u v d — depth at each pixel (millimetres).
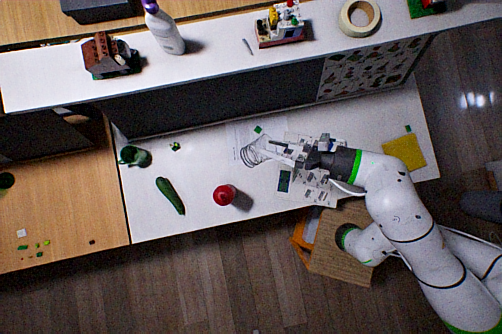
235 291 1695
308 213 1583
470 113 1825
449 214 1770
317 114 1038
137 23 592
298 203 1011
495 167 1738
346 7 583
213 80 825
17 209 981
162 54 589
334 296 1709
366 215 1152
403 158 1029
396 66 941
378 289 1721
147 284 1683
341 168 575
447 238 733
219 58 591
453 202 1777
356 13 608
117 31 601
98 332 1655
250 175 1013
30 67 578
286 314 1693
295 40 590
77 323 1656
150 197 997
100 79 581
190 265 1699
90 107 938
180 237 1710
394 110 1048
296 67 848
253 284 1701
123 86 581
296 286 1707
